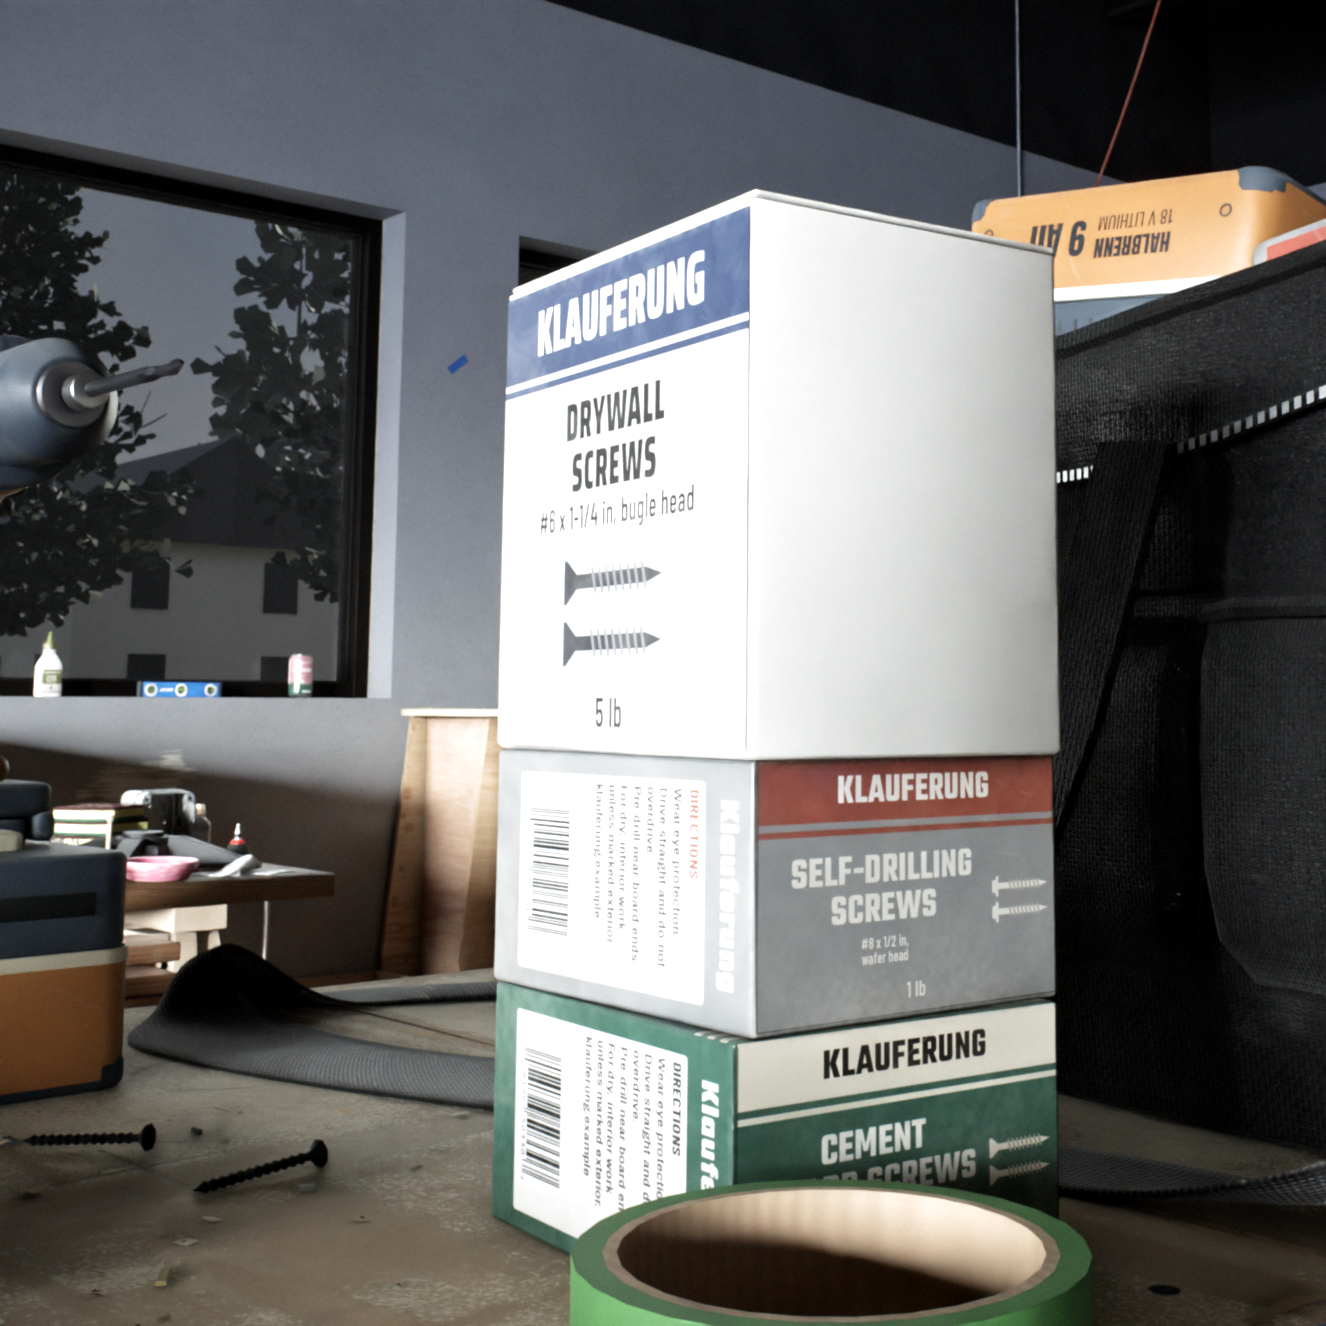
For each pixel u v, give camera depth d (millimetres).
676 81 6203
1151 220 689
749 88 6429
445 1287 412
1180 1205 482
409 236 5440
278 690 5173
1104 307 697
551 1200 444
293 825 5022
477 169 5625
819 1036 401
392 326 5440
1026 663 441
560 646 466
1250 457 561
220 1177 496
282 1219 467
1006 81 7393
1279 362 547
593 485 458
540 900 460
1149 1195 474
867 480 418
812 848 406
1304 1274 423
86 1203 482
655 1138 409
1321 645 519
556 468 475
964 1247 350
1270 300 552
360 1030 738
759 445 401
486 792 4945
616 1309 294
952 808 434
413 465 5379
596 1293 299
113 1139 540
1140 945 565
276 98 5185
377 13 5434
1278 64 8108
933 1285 353
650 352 439
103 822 3231
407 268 5425
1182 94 8227
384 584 5343
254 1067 654
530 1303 402
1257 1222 466
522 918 466
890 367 425
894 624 418
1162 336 578
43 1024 607
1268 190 660
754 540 398
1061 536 617
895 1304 356
